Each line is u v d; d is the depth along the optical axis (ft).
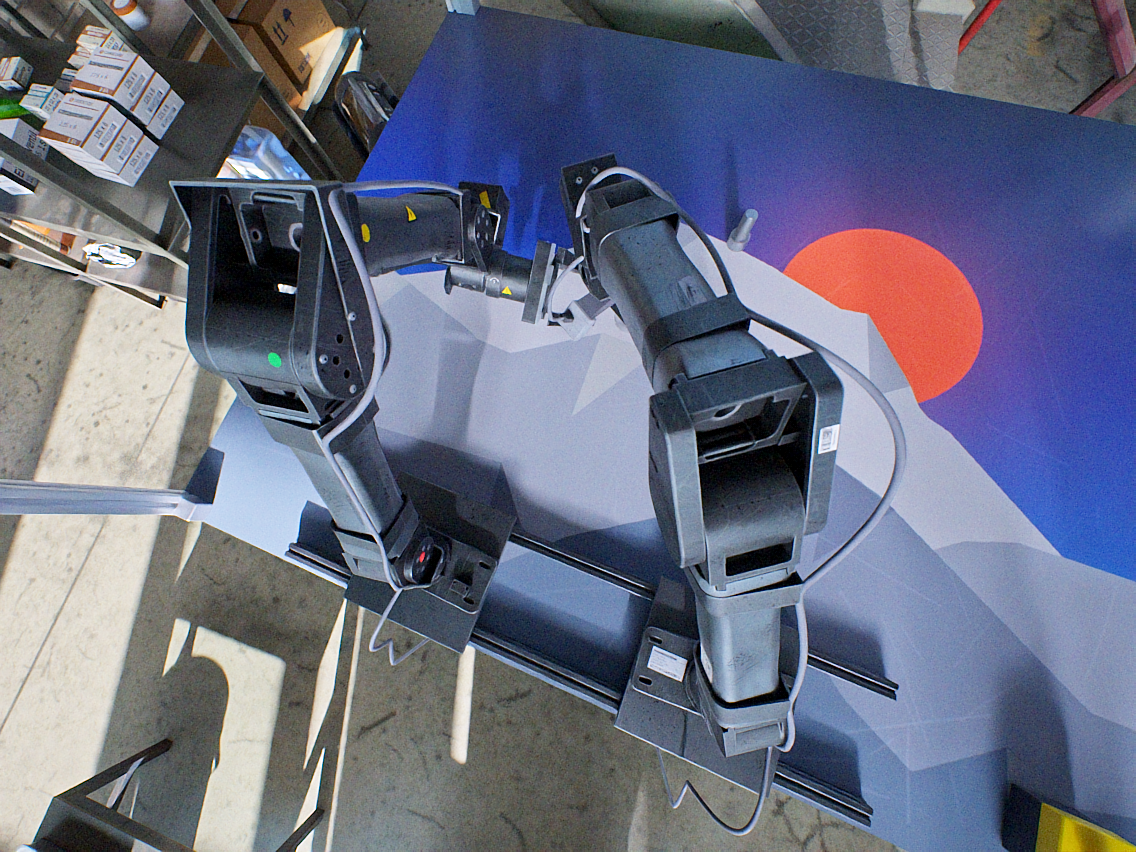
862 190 2.093
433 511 1.832
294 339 0.734
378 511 1.150
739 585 0.800
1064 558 1.648
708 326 0.713
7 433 5.677
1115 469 1.703
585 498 1.870
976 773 1.518
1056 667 1.569
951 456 1.771
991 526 1.697
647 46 2.430
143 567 5.066
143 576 5.040
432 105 2.476
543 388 2.007
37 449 5.577
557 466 1.915
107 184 3.542
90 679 4.815
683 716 1.568
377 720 4.441
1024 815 1.429
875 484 1.773
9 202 3.597
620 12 3.084
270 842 4.271
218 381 5.563
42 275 6.254
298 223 0.814
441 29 2.611
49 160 3.669
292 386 0.789
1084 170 2.011
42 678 4.868
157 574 5.030
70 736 4.690
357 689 4.529
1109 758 1.493
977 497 1.726
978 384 1.828
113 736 4.648
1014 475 1.732
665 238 0.915
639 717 1.580
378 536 1.142
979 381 1.831
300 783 4.370
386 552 1.215
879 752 1.558
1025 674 1.572
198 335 0.763
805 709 1.611
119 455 5.444
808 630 1.671
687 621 1.640
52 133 3.181
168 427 5.473
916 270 1.973
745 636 0.914
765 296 2.012
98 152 3.237
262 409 0.869
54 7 6.803
